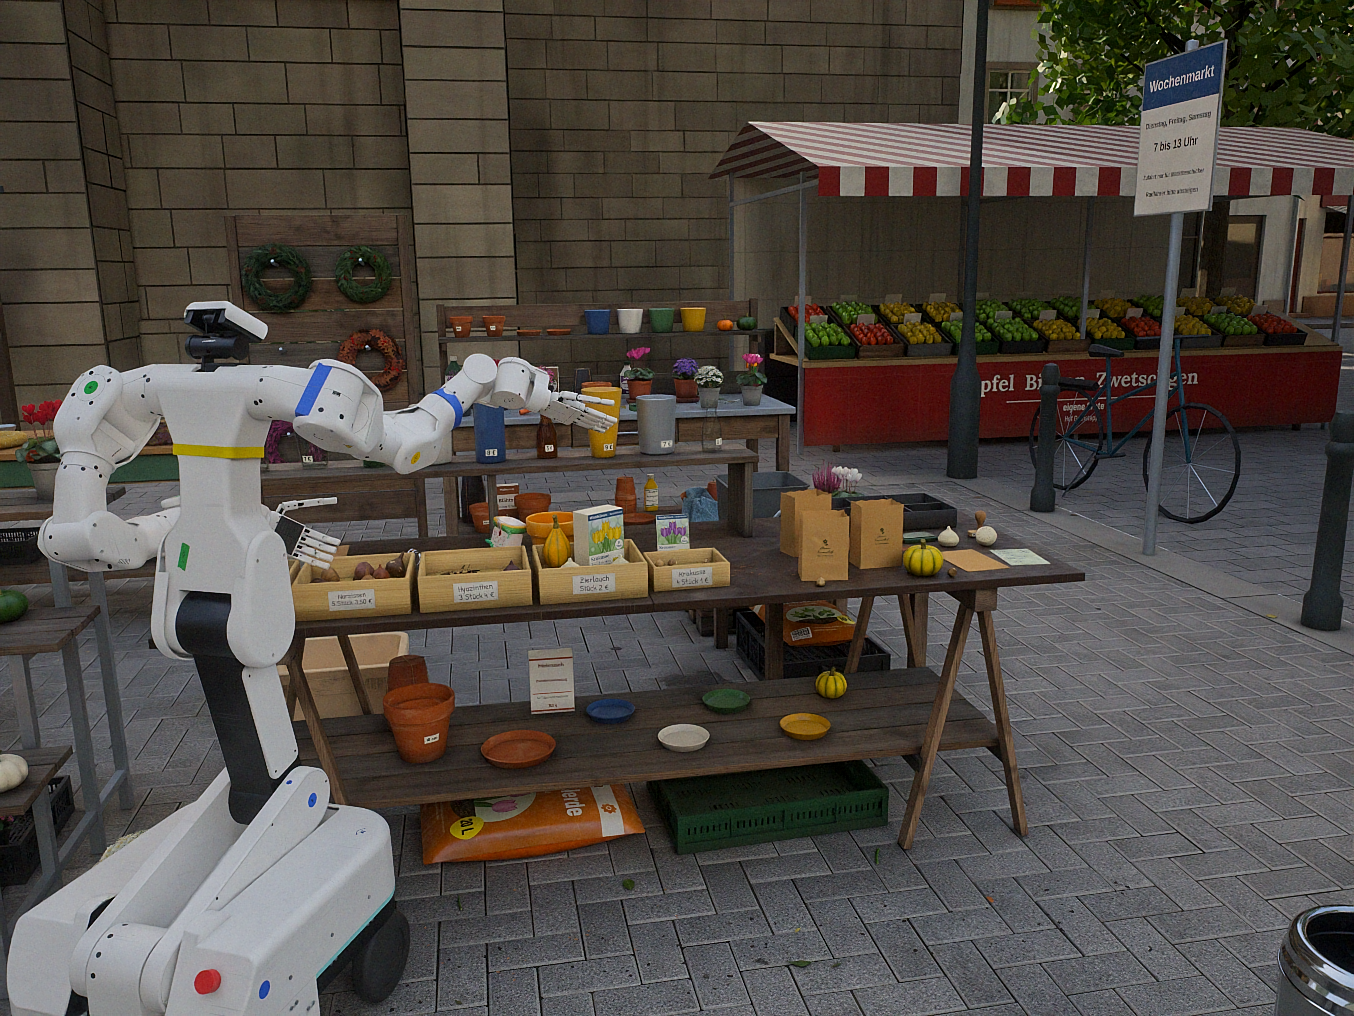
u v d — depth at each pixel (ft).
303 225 16.011
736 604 8.280
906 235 36.619
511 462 9.723
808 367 28.396
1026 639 14.528
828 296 36.565
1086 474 23.385
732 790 10.362
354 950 6.971
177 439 6.615
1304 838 9.438
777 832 9.484
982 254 37.271
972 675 13.276
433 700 9.440
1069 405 30.033
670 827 9.574
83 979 6.137
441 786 8.701
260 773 7.111
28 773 7.742
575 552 8.556
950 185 25.034
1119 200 37.790
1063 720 11.942
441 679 13.408
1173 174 17.252
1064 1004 7.359
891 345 28.745
